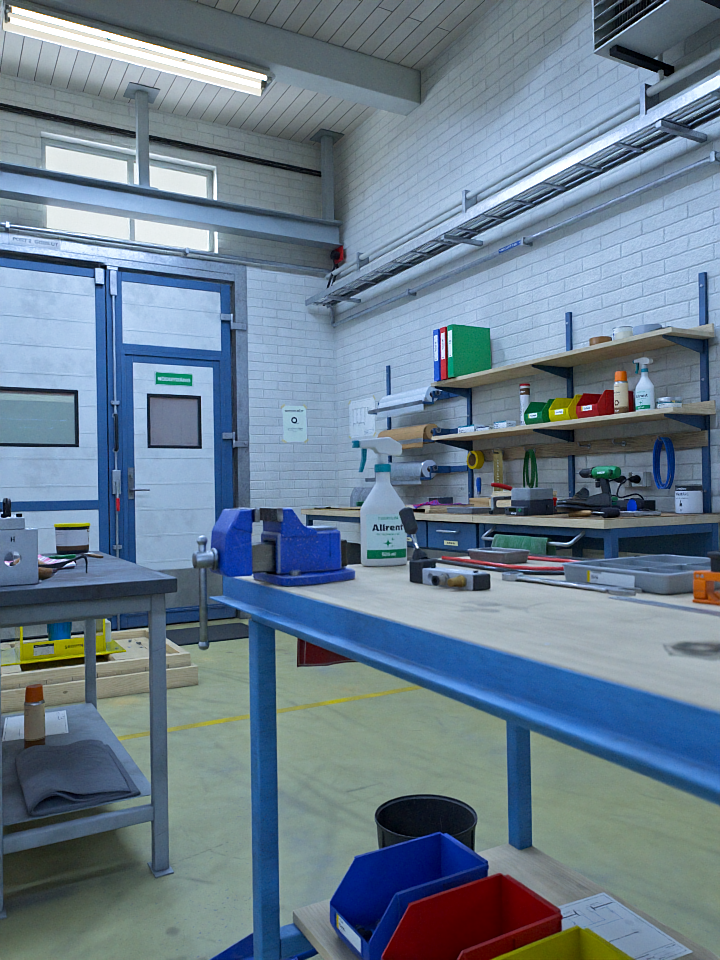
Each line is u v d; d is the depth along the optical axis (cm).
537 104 433.5
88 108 560.8
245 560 119.1
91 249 559.6
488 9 470.3
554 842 219.3
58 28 435.5
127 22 438.7
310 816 239.5
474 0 461.4
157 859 205.7
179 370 591.8
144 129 556.8
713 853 211.5
